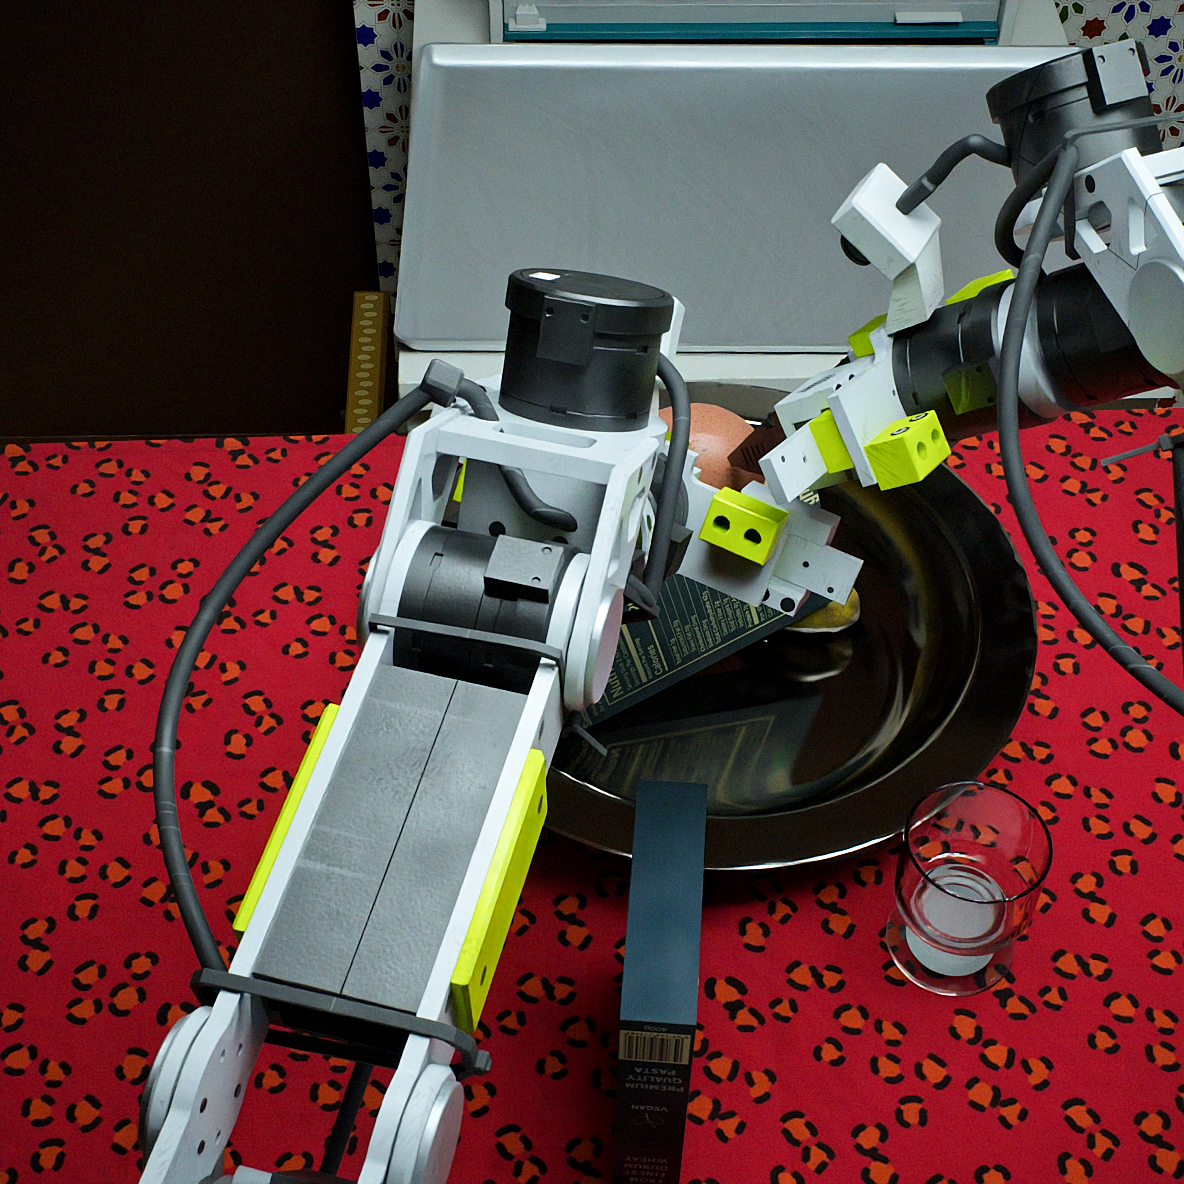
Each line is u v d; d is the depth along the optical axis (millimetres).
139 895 1139
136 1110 1050
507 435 675
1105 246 709
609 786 1192
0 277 2279
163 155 2157
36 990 1097
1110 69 727
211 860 1156
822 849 1096
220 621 1280
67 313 2324
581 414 698
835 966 1113
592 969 1110
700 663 1219
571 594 632
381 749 609
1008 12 1746
